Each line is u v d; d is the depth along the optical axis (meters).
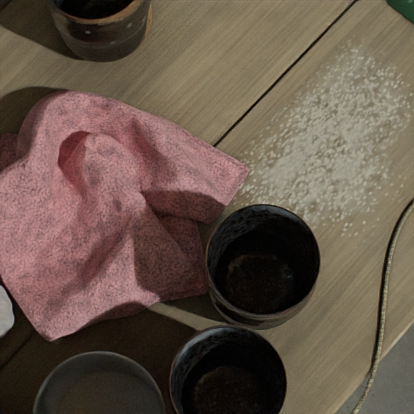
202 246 0.827
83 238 0.817
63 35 0.825
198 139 0.847
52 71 0.867
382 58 0.874
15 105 0.859
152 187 0.817
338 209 0.837
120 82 0.865
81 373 0.774
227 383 0.788
